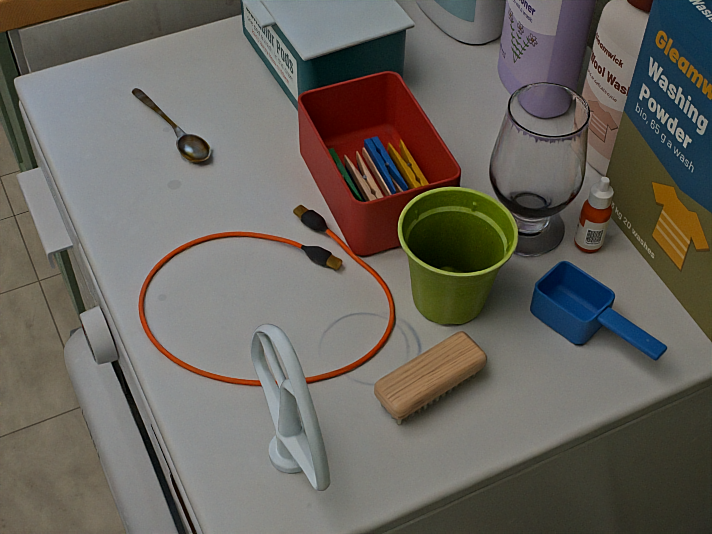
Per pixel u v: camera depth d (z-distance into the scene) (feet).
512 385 2.726
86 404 3.439
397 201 2.859
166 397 2.689
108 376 3.460
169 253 2.979
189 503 2.590
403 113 3.204
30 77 3.481
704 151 2.589
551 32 3.126
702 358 2.788
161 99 3.419
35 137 3.420
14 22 3.500
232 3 3.843
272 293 2.910
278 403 2.528
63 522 5.474
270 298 2.899
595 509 3.106
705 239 2.700
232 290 2.915
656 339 2.698
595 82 3.046
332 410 2.670
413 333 2.829
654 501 3.311
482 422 2.653
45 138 3.295
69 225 3.192
